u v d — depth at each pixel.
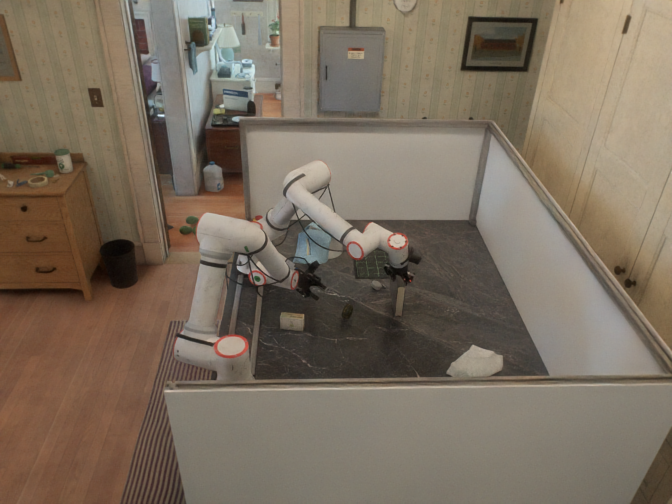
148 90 4.955
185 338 1.965
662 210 1.830
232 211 4.694
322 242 2.750
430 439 1.454
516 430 1.451
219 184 4.949
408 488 1.566
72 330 3.423
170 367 3.180
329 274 2.725
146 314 3.569
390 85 3.428
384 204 3.125
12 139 3.471
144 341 3.363
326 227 2.230
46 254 3.447
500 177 2.767
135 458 2.680
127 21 3.204
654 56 1.880
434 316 2.487
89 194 3.629
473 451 1.490
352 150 2.938
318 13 3.177
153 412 2.911
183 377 3.125
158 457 2.692
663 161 1.823
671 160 1.784
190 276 3.919
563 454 1.516
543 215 2.267
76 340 3.352
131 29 3.241
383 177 3.033
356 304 2.540
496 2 3.202
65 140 3.495
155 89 5.156
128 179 3.665
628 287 1.976
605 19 2.178
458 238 3.039
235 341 1.967
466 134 2.920
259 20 6.763
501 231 2.753
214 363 1.939
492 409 1.401
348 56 3.203
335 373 2.182
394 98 3.474
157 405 2.950
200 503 1.557
